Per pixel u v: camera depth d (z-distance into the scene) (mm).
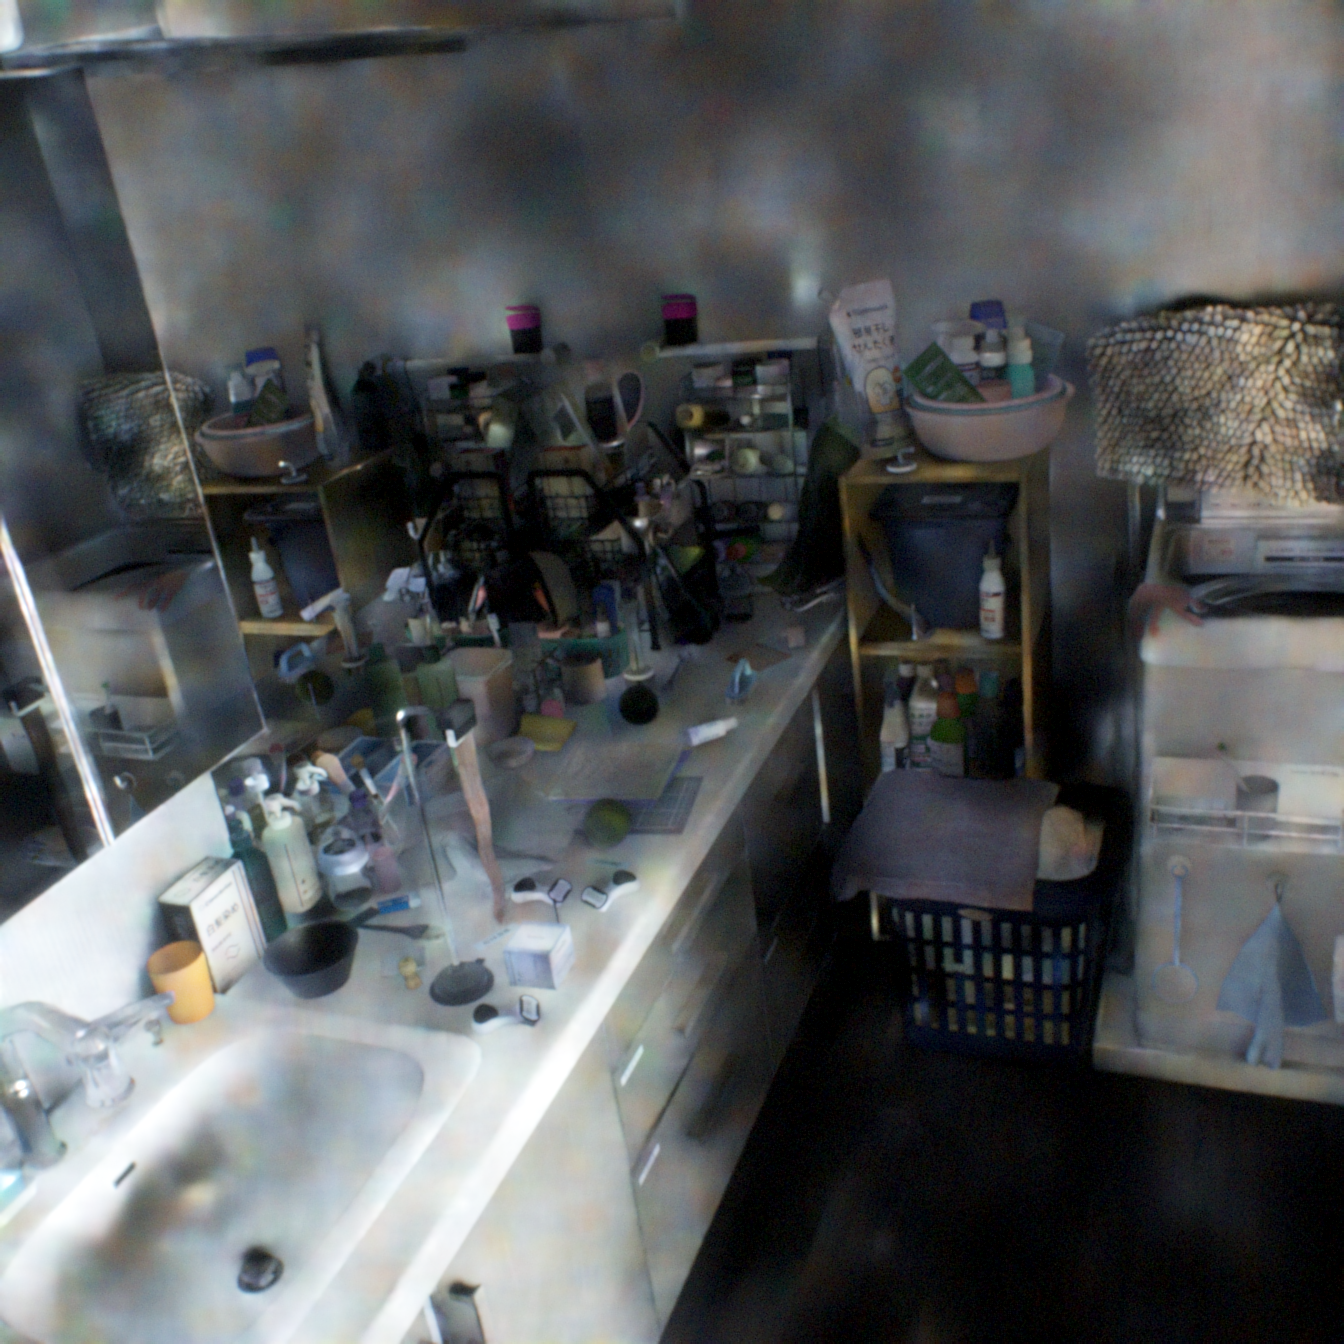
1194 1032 2458
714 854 2166
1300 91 2323
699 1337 2109
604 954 1756
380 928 1872
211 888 1746
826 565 2873
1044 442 2503
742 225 2773
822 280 2763
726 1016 2254
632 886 1872
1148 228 2503
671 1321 2143
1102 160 2482
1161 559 2395
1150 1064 2484
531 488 2610
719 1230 2300
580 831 2049
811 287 2777
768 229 2758
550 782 2202
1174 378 2435
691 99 2701
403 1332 1299
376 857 1958
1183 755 2235
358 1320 1267
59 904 1618
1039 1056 2554
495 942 1813
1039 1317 2063
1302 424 2361
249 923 1819
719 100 2682
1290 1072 2385
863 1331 2081
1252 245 2453
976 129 2536
